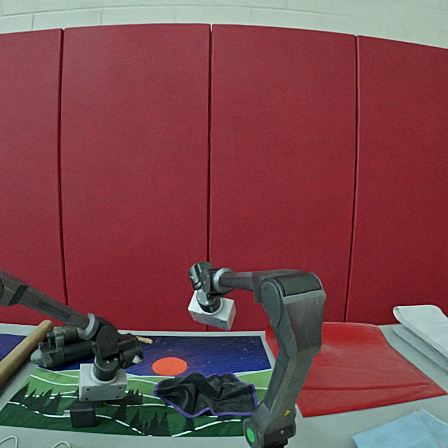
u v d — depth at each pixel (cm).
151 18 123.0
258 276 51.9
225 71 121.4
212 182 126.8
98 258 129.1
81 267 129.3
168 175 125.9
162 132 123.6
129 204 126.8
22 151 122.3
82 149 123.3
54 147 122.7
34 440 64.5
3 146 121.7
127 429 71.0
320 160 127.1
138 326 133.4
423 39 127.4
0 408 73.4
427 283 136.0
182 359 104.2
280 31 119.9
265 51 120.8
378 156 127.7
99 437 67.7
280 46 120.7
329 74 122.7
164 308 132.8
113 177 125.2
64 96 120.2
